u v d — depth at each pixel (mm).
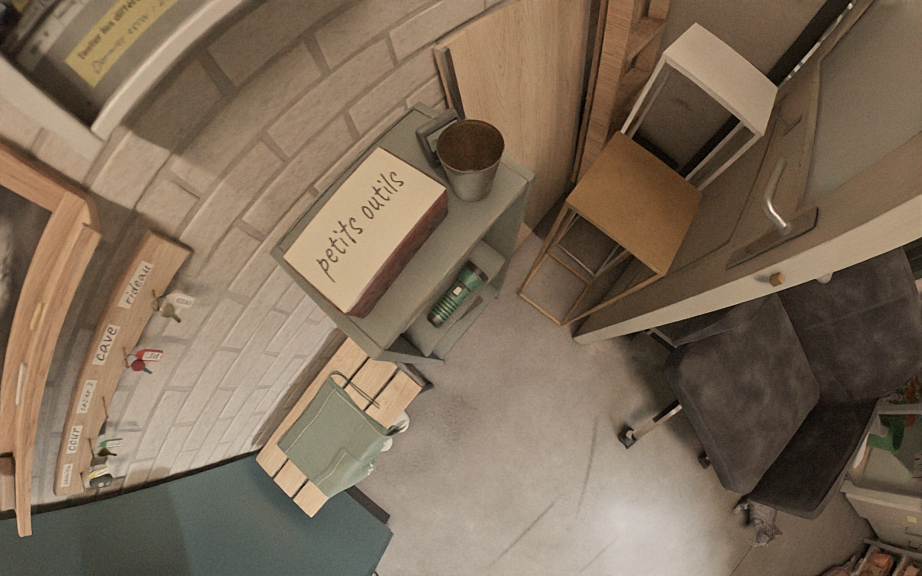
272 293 565
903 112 132
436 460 1224
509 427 1253
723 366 761
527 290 1369
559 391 1281
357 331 435
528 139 880
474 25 461
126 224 231
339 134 455
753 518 1009
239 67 244
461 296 790
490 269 847
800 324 804
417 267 453
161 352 329
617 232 571
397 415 837
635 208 582
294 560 606
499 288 1174
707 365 767
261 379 711
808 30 447
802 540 1026
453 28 467
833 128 315
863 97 231
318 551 702
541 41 620
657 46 909
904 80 122
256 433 845
